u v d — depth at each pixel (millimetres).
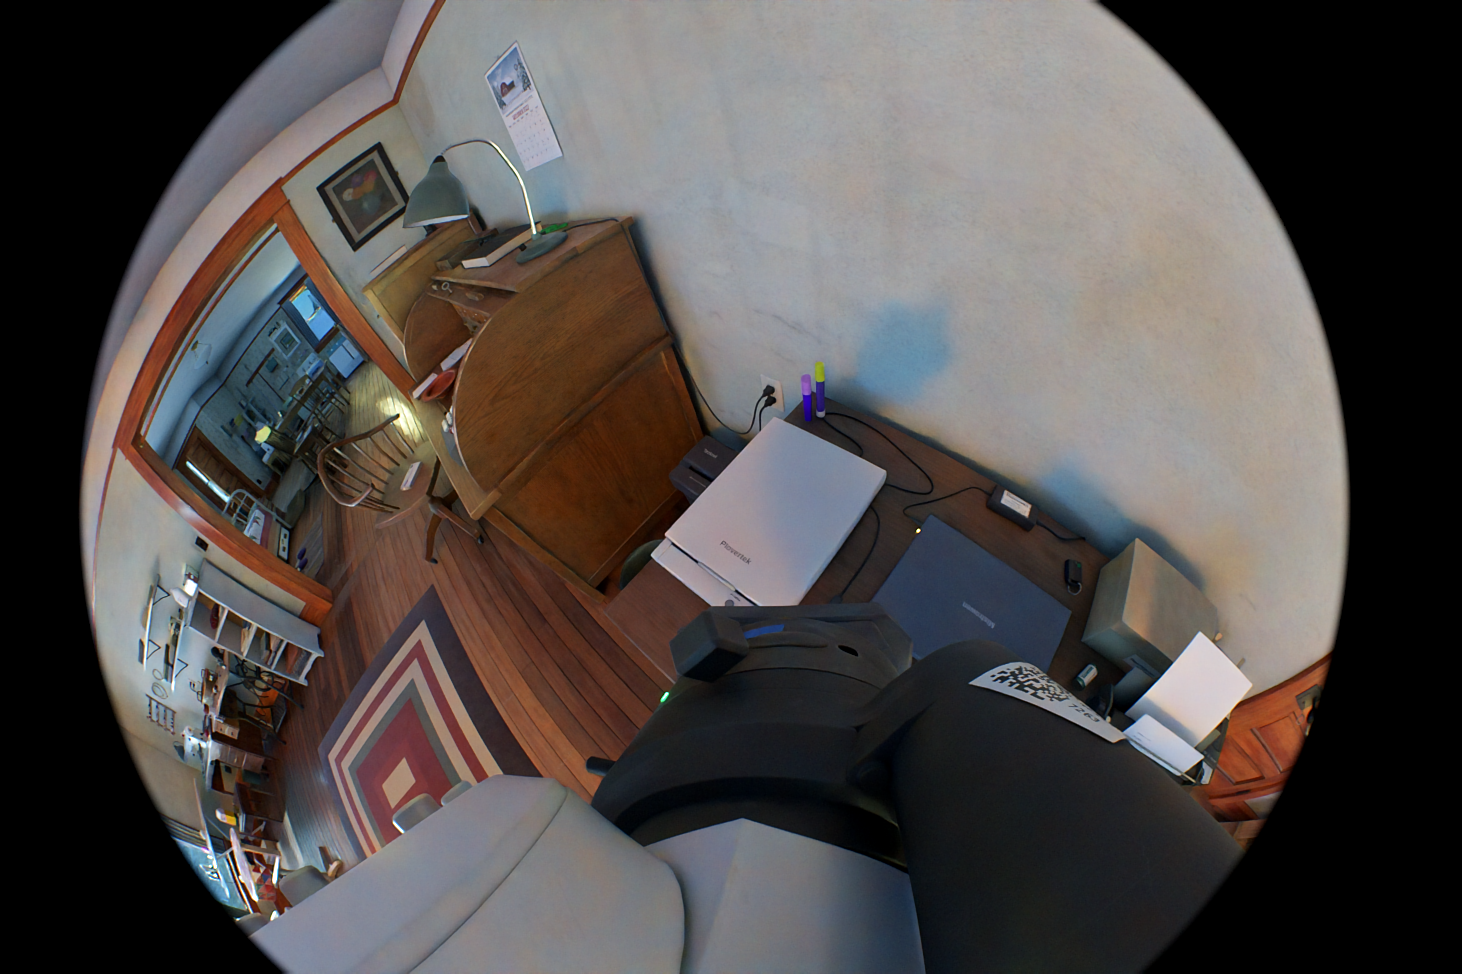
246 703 1146
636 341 1028
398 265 1153
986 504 628
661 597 681
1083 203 218
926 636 523
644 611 673
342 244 1086
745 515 673
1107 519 497
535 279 706
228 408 2863
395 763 1239
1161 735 209
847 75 283
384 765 1234
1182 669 211
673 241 821
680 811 55
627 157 652
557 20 309
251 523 2058
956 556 575
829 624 120
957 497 651
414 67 483
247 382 3304
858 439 768
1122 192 158
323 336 4455
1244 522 194
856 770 51
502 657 1474
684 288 949
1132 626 332
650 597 685
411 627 1654
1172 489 334
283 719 1458
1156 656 301
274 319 3321
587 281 816
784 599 580
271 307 3141
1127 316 271
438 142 948
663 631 646
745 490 700
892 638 168
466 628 1588
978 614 516
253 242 602
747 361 1027
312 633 1716
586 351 927
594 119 581
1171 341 226
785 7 207
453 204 528
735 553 639
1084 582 494
